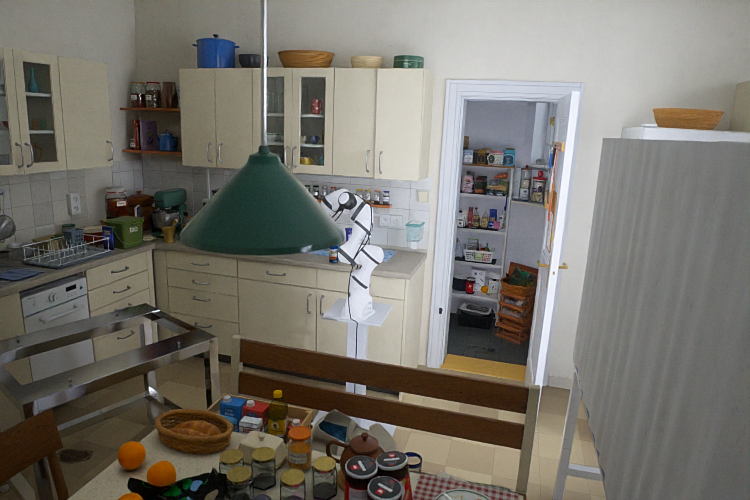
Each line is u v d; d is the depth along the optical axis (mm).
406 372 1973
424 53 3353
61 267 2884
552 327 3483
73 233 3192
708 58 2890
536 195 4293
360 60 3222
